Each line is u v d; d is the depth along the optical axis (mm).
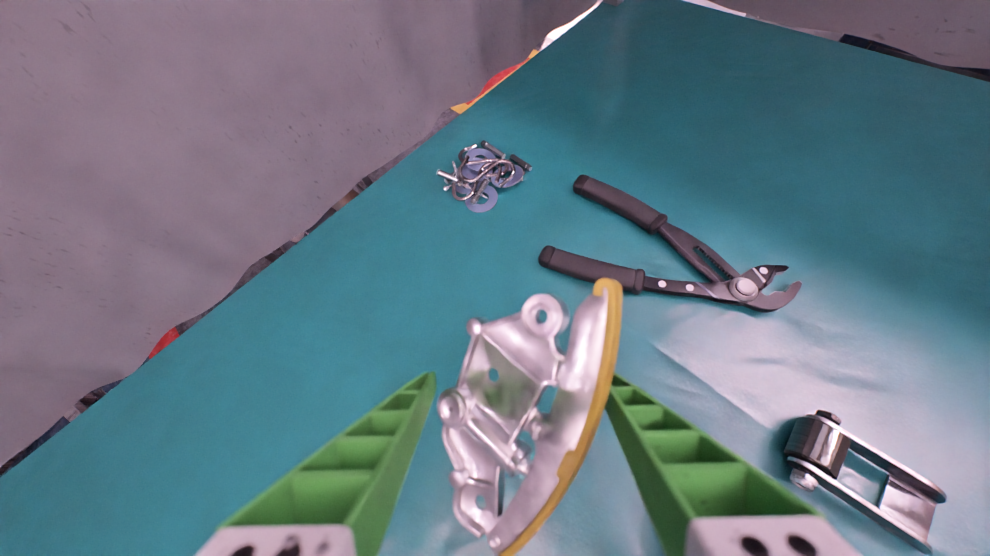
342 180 535
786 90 534
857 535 290
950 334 350
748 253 419
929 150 452
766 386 350
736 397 349
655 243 441
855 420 327
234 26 349
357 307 454
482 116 598
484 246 473
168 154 368
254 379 425
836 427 301
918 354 346
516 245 467
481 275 452
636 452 94
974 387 327
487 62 616
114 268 381
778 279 399
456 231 491
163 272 417
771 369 357
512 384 129
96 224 351
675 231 431
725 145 500
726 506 81
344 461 95
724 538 62
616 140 532
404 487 350
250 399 414
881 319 365
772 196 451
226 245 469
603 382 109
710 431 338
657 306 403
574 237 461
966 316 356
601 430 351
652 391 361
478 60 591
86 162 332
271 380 422
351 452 94
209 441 397
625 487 326
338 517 82
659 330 390
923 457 308
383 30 448
